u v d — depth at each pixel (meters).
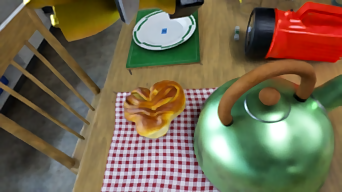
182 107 0.552
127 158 0.509
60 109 1.661
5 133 1.619
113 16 0.217
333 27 0.520
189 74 0.627
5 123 0.639
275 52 0.554
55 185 1.314
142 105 0.533
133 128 0.554
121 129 0.558
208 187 0.443
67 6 0.192
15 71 1.852
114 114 0.591
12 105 1.778
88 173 0.506
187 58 0.657
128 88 0.636
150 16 0.789
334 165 0.427
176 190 0.450
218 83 0.590
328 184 0.410
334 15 0.497
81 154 0.885
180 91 0.544
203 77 0.611
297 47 0.548
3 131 1.633
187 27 0.718
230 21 0.731
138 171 0.487
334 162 0.430
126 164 0.501
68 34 0.208
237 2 0.785
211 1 0.817
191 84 0.604
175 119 0.548
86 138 0.925
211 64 0.634
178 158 0.488
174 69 0.648
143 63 0.677
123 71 0.681
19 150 1.508
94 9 0.201
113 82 0.661
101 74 1.806
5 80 1.751
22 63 1.894
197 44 0.685
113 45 2.002
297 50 0.554
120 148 0.527
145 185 0.467
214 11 0.778
